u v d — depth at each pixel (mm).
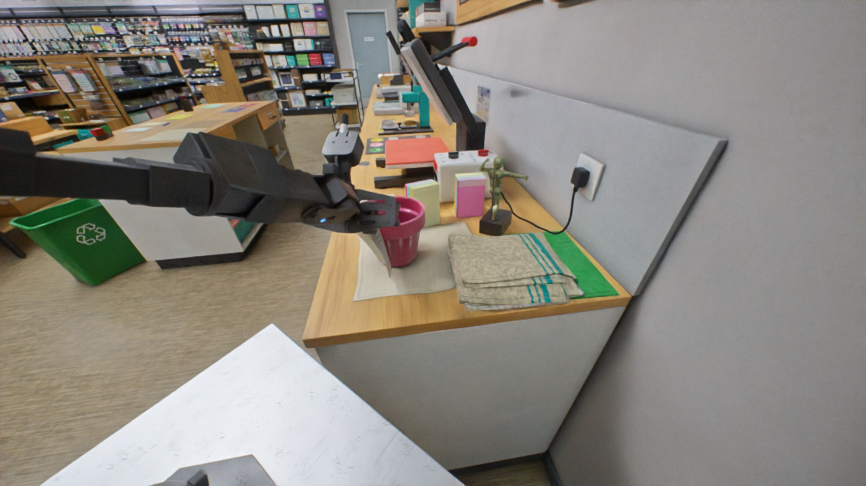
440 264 645
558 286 549
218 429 386
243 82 4472
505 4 969
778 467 363
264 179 249
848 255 287
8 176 127
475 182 765
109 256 1989
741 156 368
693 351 459
